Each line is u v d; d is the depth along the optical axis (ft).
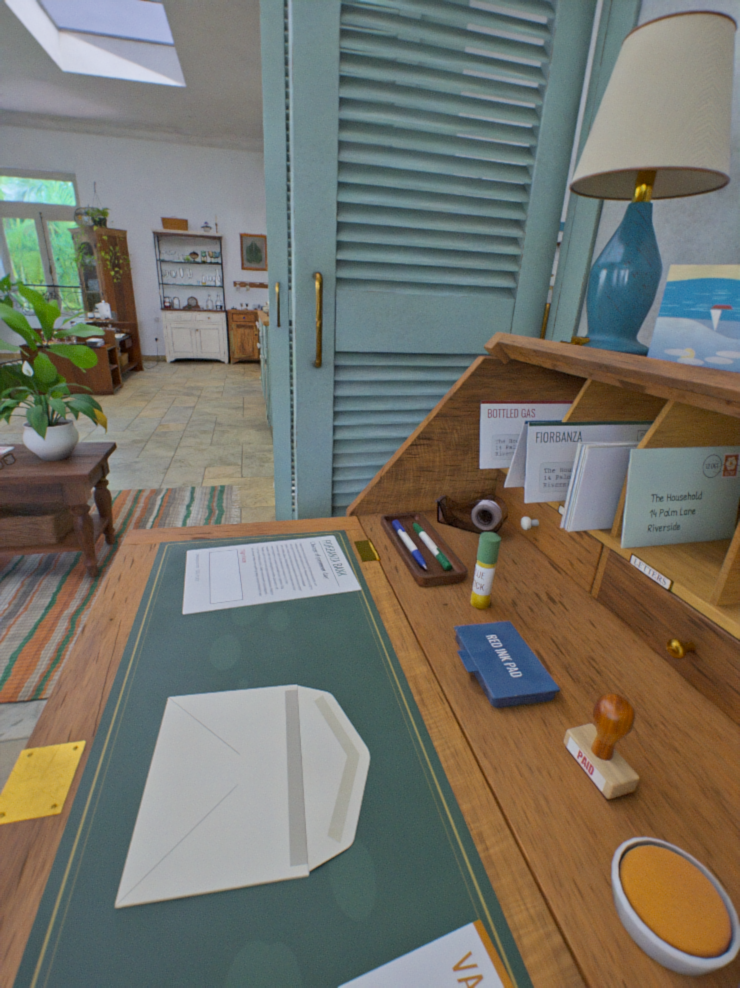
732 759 1.294
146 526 7.736
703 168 1.690
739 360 1.561
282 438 6.667
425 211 2.890
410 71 2.570
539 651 1.668
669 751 1.310
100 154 21.680
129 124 21.119
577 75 2.744
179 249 23.790
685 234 2.239
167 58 16.546
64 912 0.912
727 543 1.881
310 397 3.044
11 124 20.538
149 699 1.398
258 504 8.775
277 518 7.120
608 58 2.592
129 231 23.035
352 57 2.497
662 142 1.688
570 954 0.889
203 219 23.543
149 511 8.255
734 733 1.375
